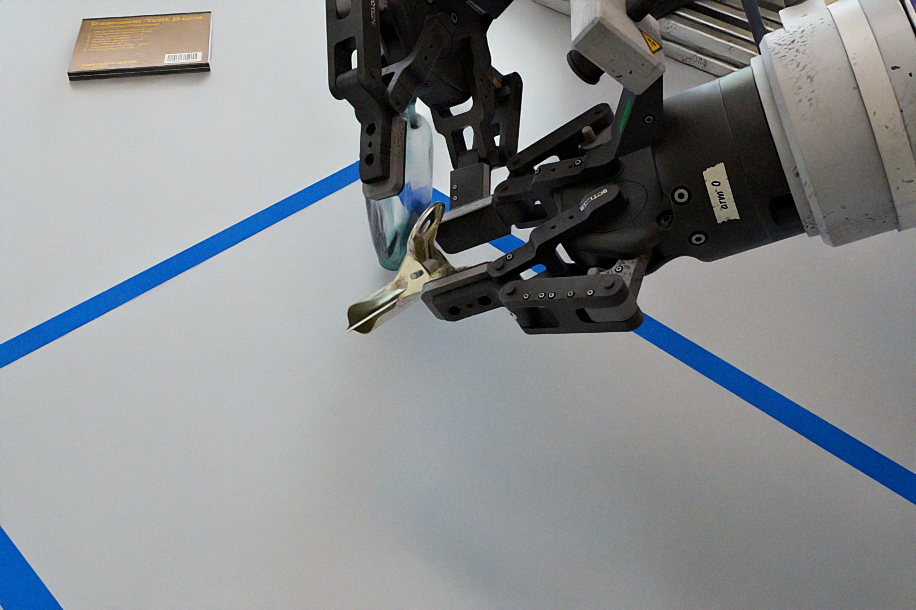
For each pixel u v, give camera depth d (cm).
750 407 60.7
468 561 51.7
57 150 82.6
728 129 35.3
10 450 57.2
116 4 105.5
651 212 37.8
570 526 53.5
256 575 50.9
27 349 63.7
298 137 84.9
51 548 52.0
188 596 49.9
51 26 101.0
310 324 66.1
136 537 52.6
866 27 32.8
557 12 105.8
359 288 69.1
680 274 70.9
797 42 34.4
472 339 65.1
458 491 55.3
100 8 104.7
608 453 57.6
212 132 85.3
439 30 45.0
